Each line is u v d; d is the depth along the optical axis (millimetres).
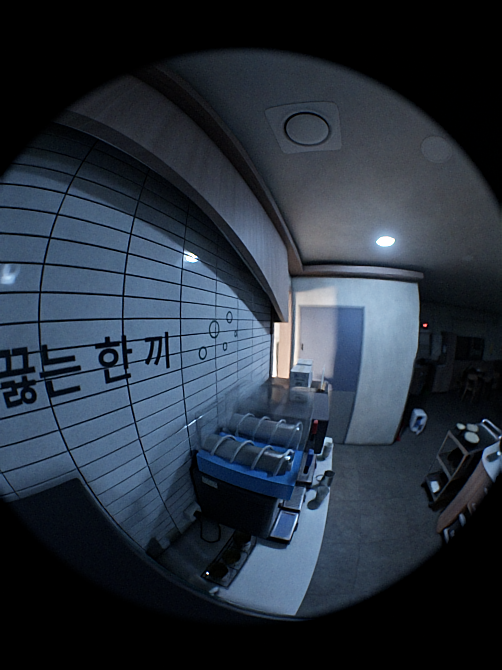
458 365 2713
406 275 1570
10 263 96
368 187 618
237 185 570
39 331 186
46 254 171
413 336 1735
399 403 1849
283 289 1337
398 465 1392
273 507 430
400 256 1394
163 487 452
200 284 652
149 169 335
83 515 105
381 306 1938
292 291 2474
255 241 770
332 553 565
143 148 187
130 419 387
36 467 111
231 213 549
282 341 2504
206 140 342
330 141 383
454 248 697
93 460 258
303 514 608
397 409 1860
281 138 431
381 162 385
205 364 710
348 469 1680
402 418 1809
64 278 223
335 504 1174
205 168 378
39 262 160
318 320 2361
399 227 890
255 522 469
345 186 684
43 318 190
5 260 82
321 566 454
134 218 352
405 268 1679
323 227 1255
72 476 188
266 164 629
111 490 273
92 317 299
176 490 508
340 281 2165
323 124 288
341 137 338
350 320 2164
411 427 2009
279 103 230
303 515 601
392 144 235
